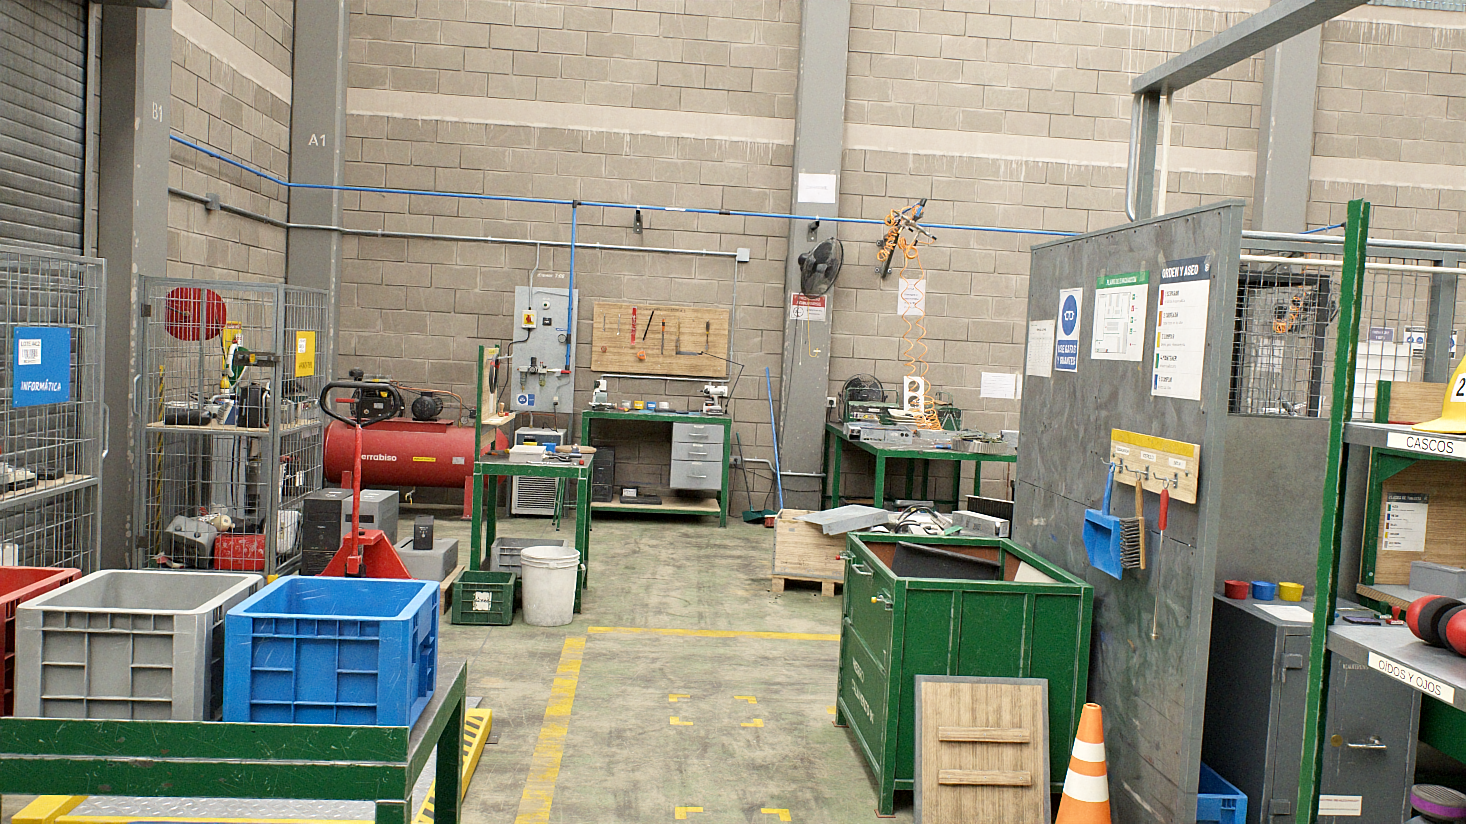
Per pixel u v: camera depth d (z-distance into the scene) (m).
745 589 6.831
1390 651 1.605
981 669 3.630
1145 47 9.689
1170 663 3.179
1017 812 3.527
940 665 3.619
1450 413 1.580
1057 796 3.870
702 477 8.971
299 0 8.907
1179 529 3.165
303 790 1.807
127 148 5.945
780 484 9.266
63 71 5.424
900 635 3.590
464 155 9.285
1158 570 3.129
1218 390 3.000
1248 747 3.481
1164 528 3.117
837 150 9.318
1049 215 9.708
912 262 9.639
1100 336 3.779
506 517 8.967
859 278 9.611
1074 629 3.647
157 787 1.788
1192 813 3.068
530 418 9.234
